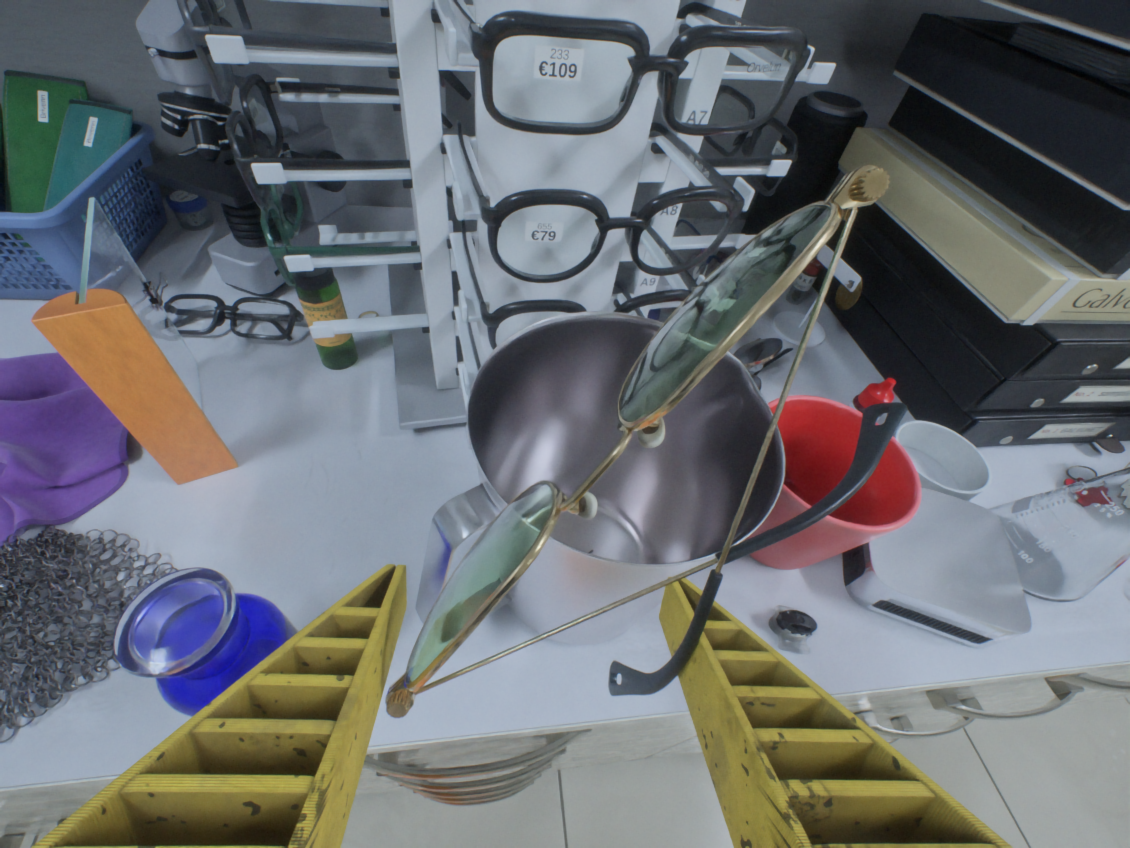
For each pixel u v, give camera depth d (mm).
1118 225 329
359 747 84
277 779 68
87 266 282
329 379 448
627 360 282
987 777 1028
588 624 262
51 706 269
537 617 283
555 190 206
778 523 317
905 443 457
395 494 378
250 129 317
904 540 351
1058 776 1041
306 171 290
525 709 293
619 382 295
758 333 552
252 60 242
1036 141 348
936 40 422
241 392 429
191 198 559
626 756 811
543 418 308
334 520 360
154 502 356
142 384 298
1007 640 349
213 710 76
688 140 306
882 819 76
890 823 76
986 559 348
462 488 387
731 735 85
